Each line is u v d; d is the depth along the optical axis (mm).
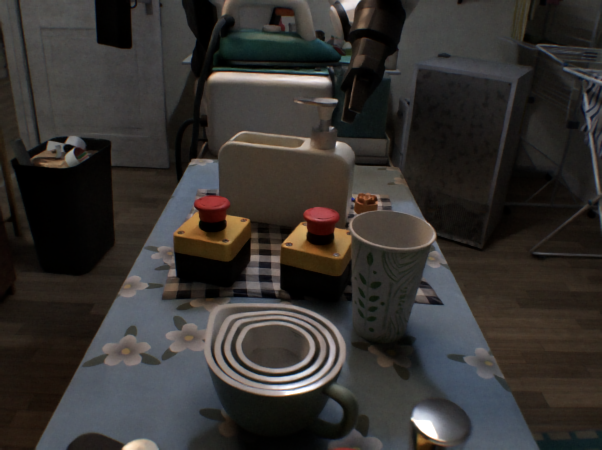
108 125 3279
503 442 397
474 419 417
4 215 2447
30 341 1815
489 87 2298
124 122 3269
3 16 3028
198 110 957
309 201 683
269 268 612
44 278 2179
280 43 1003
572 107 3425
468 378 460
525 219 2980
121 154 3360
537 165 3602
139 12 2980
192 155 990
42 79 3156
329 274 541
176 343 483
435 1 3131
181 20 3157
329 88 961
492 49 3258
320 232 549
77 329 1891
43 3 2963
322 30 3197
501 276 2388
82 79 3155
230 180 695
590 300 2240
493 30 3207
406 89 3363
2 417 1502
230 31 1002
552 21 3110
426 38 3225
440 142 2507
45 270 2228
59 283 2152
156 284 570
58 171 1970
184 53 3243
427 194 2636
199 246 556
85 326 1909
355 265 477
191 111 3404
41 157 2102
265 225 713
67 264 2185
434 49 3255
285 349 408
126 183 3159
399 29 881
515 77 2242
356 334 510
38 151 2188
